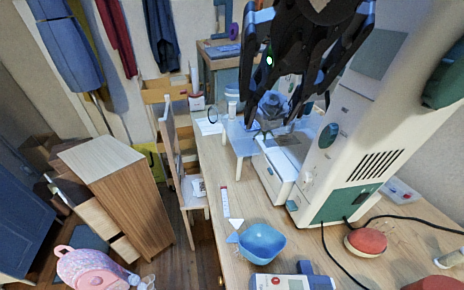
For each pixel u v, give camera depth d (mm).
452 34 150
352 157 242
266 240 368
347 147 234
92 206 789
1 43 1486
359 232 331
